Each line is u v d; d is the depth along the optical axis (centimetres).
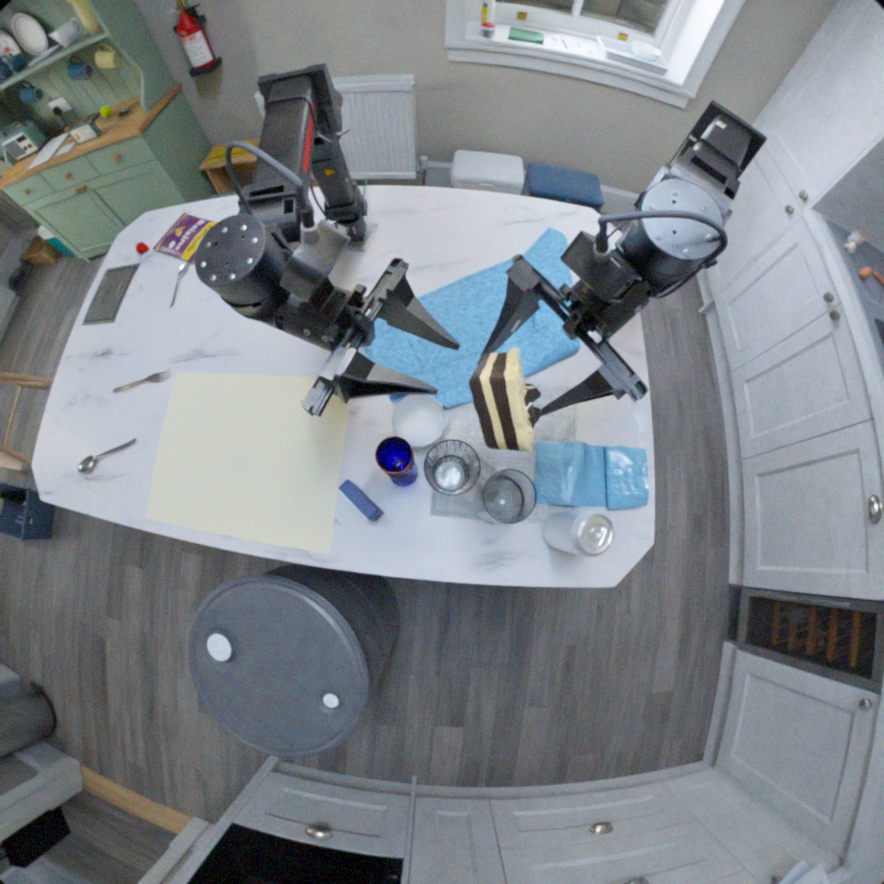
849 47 50.6
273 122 28.9
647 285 26.2
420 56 114.2
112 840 99.6
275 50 105.7
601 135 143.9
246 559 145.2
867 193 72.3
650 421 66.8
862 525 76.3
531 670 137.0
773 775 79.7
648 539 61.6
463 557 60.6
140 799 109.6
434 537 61.3
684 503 154.0
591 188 159.0
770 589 115.6
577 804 103.0
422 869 71.3
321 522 61.4
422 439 64.1
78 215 140.9
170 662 131.7
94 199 132.4
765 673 103.0
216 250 22.2
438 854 78.7
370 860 72.8
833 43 54.8
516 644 139.7
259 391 66.7
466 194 79.5
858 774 50.3
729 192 23.5
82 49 76.3
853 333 80.0
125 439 64.0
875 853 36.7
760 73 84.5
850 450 83.8
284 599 74.7
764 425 130.2
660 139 136.4
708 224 17.2
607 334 27.8
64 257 189.0
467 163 157.3
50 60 66.0
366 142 152.9
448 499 62.7
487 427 30.1
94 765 111.9
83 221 146.6
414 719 131.2
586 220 78.7
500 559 60.6
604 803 101.4
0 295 160.8
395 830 88.6
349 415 65.9
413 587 144.7
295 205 28.1
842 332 85.9
